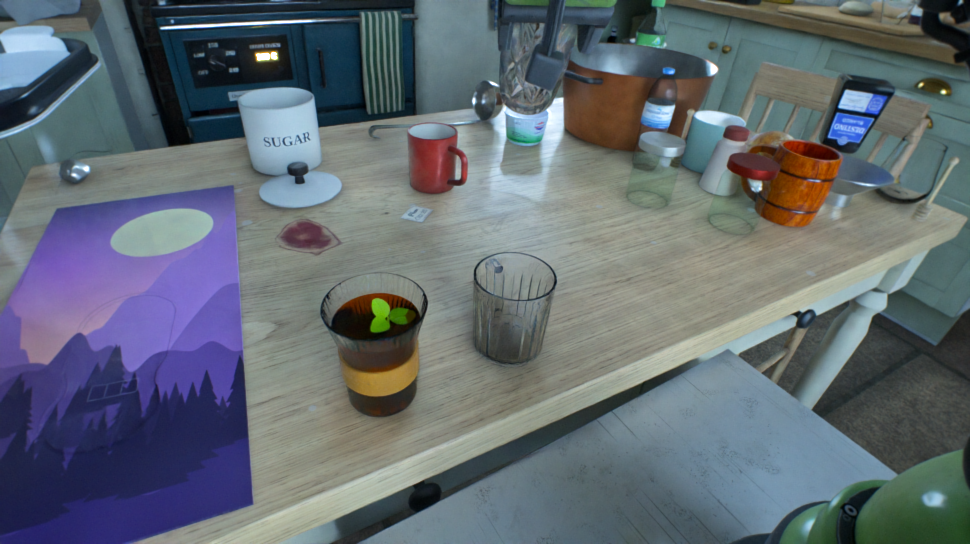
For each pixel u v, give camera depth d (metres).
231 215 0.705
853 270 0.671
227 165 0.849
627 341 0.531
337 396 0.454
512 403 0.456
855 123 0.854
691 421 0.525
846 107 0.846
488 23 2.589
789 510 0.446
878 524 0.238
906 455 1.317
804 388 1.083
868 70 1.631
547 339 0.528
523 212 0.757
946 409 1.457
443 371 0.485
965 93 1.425
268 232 0.678
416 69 2.535
